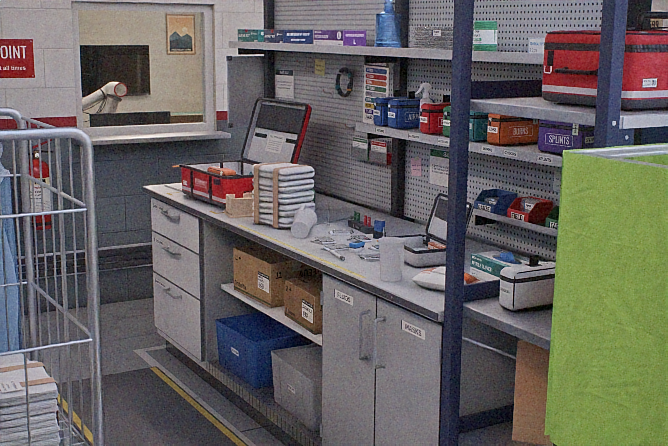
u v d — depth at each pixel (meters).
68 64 5.722
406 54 3.730
